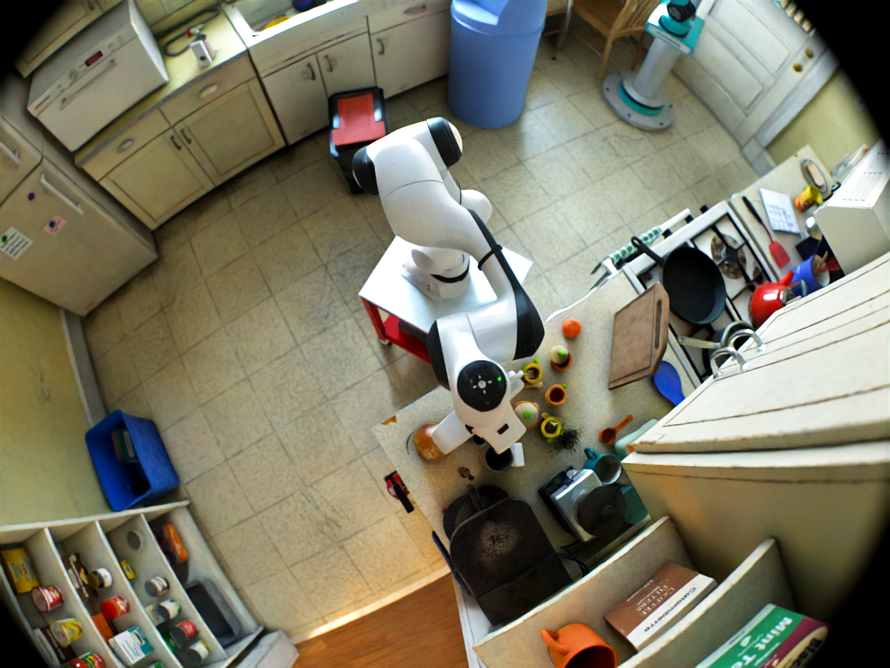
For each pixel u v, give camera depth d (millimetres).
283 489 2032
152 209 2086
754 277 1300
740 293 1284
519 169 2393
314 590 1920
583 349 1239
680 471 507
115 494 1753
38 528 909
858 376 263
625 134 2467
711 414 527
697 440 483
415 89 2533
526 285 2242
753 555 340
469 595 1209
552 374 1224
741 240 1342
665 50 1936
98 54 1084
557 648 471
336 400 2125
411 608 1902
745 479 368
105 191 1793
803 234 1247
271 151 2290
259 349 2181
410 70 2250
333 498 2024
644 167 2412
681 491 527
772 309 1153
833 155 1699
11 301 1563
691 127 2505
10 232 1294
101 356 2177
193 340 2193
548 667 536
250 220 2339
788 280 1155
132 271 2193
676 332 1268
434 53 2199
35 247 1493
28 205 1281
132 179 1803
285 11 1830
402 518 2004
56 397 1707
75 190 1446
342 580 1934
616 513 875
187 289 2256
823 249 1152
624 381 1094
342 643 1854
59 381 1791
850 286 451
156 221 2179
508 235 2302
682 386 1211
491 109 2285
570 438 1185
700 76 2411
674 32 1671
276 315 2218
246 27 1566
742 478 373
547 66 2593
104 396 2126
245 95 1815
